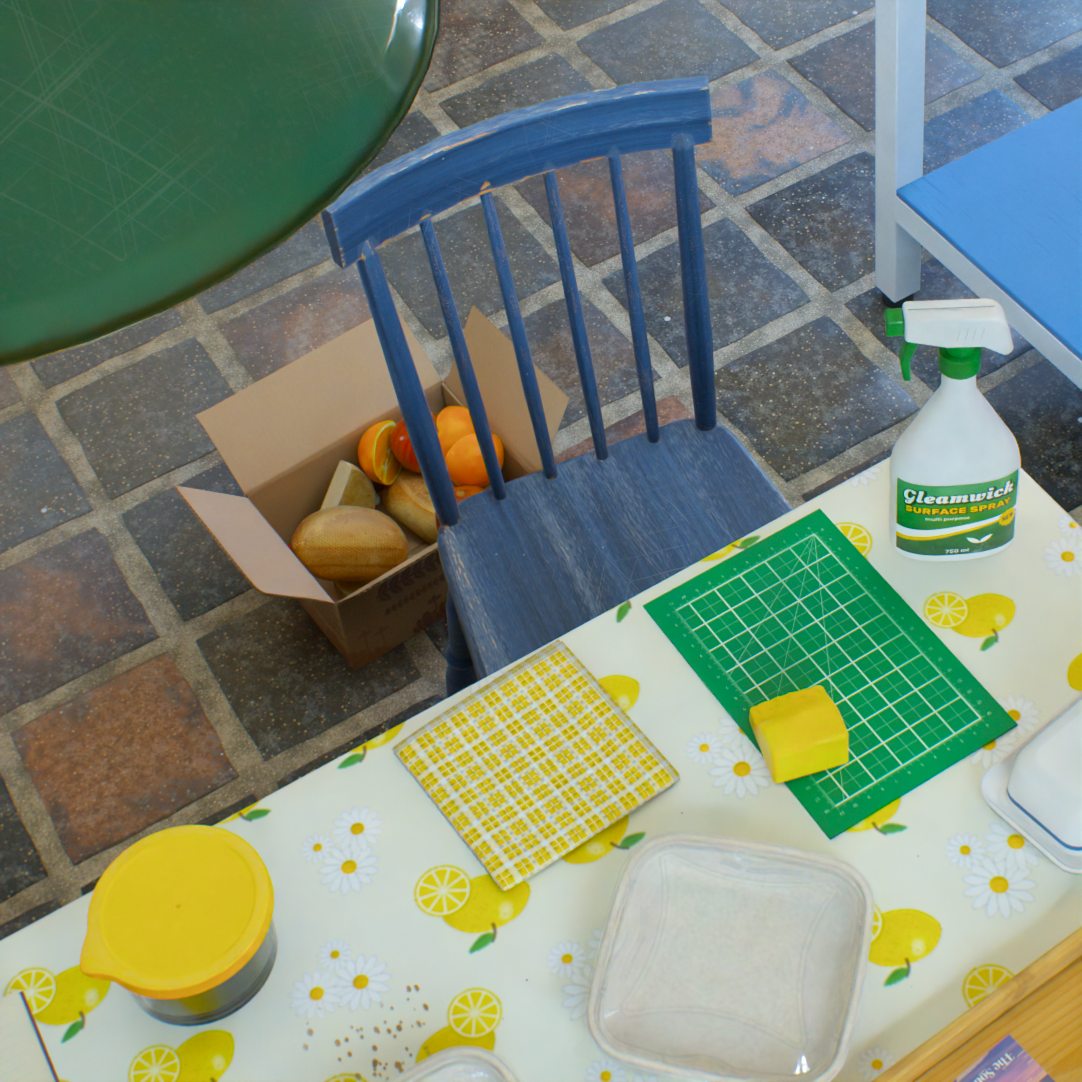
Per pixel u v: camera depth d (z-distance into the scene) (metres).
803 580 1.773
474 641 2.149
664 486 2.271
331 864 1.622
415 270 3.202
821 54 3.485
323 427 2.784
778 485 2.858
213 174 0.613
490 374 2.775
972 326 1.601
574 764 1.658
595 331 3.083
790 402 2.957
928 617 1.741
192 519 2.892
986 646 1.716
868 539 1.802
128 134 0.606
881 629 1.732
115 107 0.606
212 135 0.616
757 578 1.778
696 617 1.755
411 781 1.669
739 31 3.548
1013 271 2.763
